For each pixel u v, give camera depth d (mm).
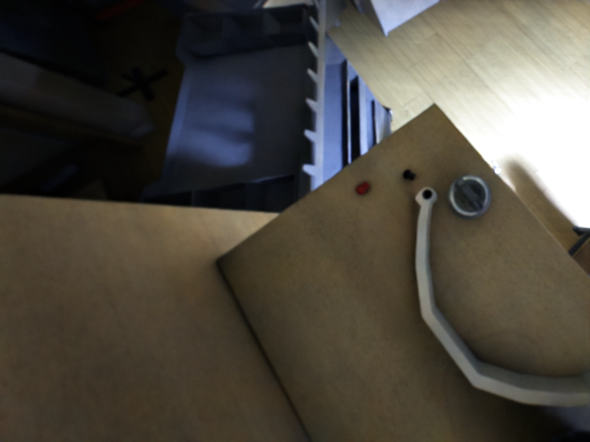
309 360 211
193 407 155
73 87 1402
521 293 235
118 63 1837
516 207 259
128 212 198
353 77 1230
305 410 201
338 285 229
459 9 2161
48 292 138
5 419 106
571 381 211
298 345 214
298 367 209
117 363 141
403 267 236
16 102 1220
